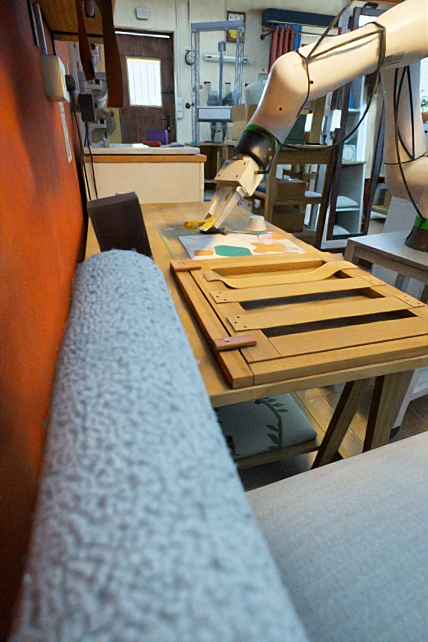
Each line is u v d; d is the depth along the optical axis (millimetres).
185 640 54
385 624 272
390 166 1126
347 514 352
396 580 291
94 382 109
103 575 62
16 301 385
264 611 61
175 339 142
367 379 779
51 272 614
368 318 648
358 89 2262
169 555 64
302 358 495
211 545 67
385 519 338
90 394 105
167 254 959
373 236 1210
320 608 295
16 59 543
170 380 112
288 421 970
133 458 82
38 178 602
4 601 260
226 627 56
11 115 467
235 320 580
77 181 1454
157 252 973
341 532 337
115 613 57
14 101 494
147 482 77
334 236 2618
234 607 59
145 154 1627
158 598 58
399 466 411
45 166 691
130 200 240
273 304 693
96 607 58
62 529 72
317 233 2670
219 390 461
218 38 4549
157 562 63
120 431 90
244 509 80
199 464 85
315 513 363
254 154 849
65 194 970
